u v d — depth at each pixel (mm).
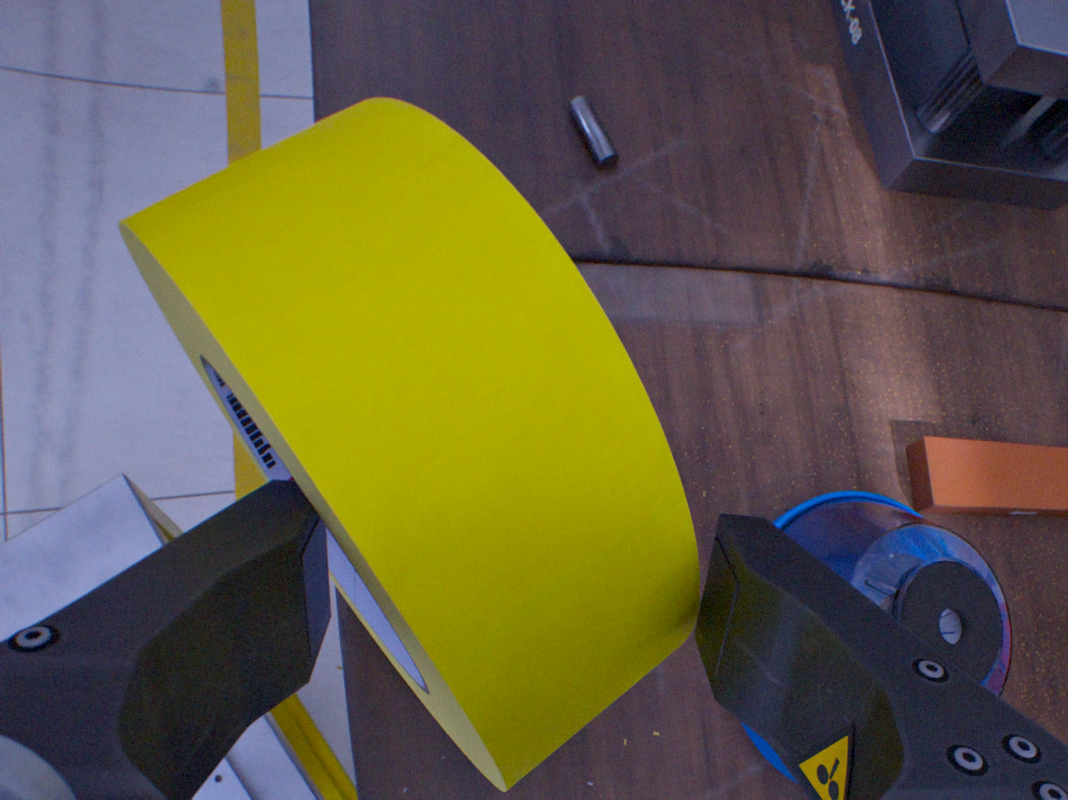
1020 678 293
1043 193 308
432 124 110
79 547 507
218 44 992
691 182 264
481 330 104
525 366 107
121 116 944
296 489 121
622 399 115
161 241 99
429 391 102
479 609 112
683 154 263
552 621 122
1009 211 315
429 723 222
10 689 73
